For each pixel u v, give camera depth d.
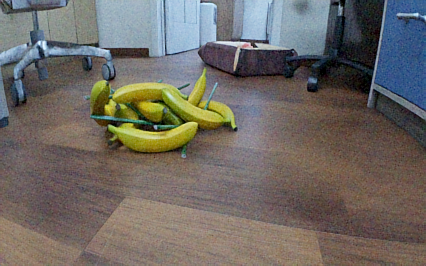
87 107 0.675
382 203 0.316
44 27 1.392
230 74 1.236
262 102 0.766
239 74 1.163
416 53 0.508
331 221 0.287
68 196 0.313
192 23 2.595
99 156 0.417
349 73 1.394
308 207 0.310
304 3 1.557
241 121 0.600
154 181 0.354
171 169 0.386
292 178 0.372
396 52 0.608
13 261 0.211
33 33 0.876
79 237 0.251
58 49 0.930
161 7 1.853
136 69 1.313
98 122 0.467
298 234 0.268
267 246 0.252
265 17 4.832
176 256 0.238
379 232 0.267
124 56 1.947
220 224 0.280
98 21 1.940
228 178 0.367
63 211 0.286
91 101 0.404
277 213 0.299
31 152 0.421
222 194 0.331
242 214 0.296
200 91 0.614
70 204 0.299
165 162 0.405
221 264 0.231
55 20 1.477
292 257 0.240
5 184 0.325
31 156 0.407
